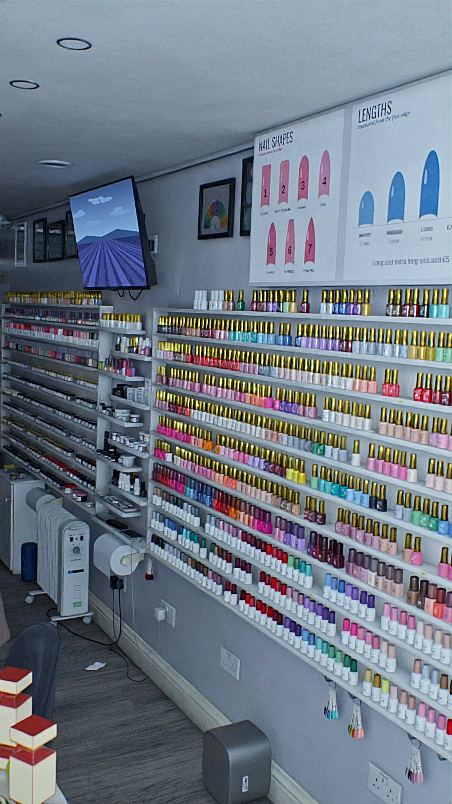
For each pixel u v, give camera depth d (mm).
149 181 3926
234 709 3307
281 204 2761
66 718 3583
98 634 4515
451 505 2216
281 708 2997
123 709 3684
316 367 2653
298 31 1840
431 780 2313
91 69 2200
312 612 2708
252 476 3028
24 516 5434
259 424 2986
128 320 4001
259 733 3053
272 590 2924
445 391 2160
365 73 2136
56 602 4644
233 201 3209
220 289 3332
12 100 2572
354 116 2408
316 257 2591
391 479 2323
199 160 3413
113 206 3893
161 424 3745
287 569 2819
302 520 2720
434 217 2129
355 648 2501
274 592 2899
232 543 3163
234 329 3147
